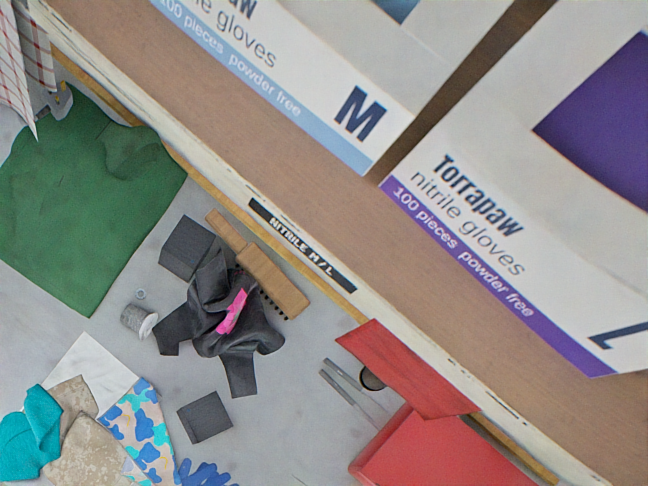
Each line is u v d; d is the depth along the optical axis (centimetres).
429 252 45.5
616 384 45.3
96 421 95.4
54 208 97.2
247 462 96.8
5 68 78.5
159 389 97.0
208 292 90.2
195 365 97.1
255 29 41.0
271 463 96.8
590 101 40.2
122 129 97.1
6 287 97.4
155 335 96.1
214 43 44.6
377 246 45.5
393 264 45.5
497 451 89.9
